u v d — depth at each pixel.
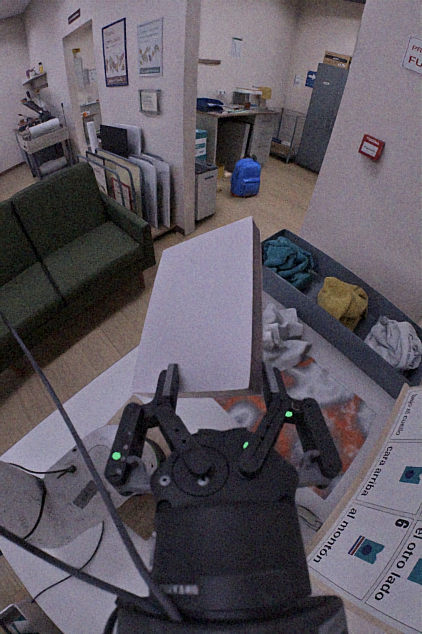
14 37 1.434
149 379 0.228
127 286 1.836
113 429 0.374
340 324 0.715
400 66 0.437
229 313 0.214
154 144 1.685
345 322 0.766
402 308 1.101
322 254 0.900
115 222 1.624
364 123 0.708
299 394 0.695
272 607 0.054
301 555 0.076
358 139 0.775
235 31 1.721
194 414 0.645
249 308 0.206
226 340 0.204
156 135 1.599
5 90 2.174
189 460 0.120
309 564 0.264
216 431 0.146
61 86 1.981
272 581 0.060
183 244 0.300
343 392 0.705
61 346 1.513
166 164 1.662
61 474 0.306
